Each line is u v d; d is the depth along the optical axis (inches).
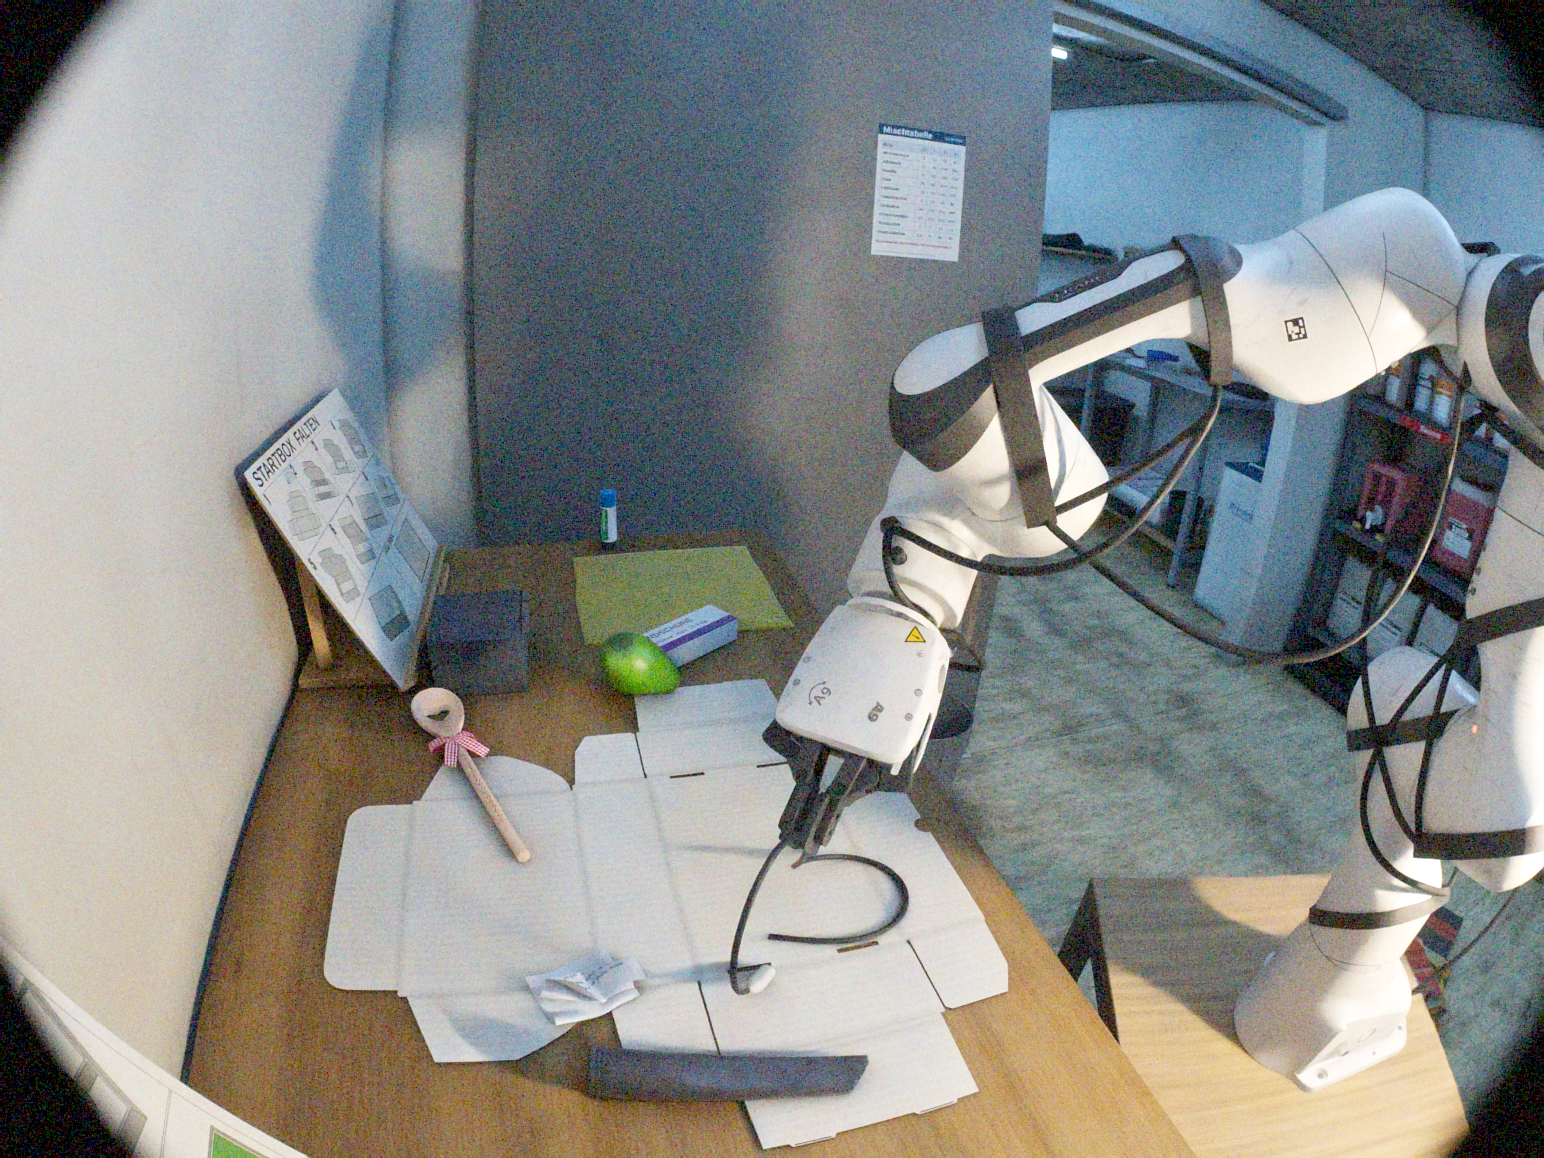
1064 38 104.39
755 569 47.45
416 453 61.88
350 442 39.49
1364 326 14.56
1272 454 94.21
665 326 61.94
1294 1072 19.98
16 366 11.23
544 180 54.25
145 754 17.53
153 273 18.29
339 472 36.27
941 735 80.13
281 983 18.06
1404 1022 20.60
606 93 52.61
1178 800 78.06
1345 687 98.85
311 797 26.12
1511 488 14.61
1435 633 82.11
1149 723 91.92
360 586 32.99
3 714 10.50
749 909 17.95
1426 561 81.17
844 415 69.49
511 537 65.29
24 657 11.72
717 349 63.94
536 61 49.85
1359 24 57.58
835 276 64.08
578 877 24.50
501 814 26.19
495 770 29.12
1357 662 94.04
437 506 64.26
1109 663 105.40
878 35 55.84
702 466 67.74
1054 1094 17.32
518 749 30.67
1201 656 107.70
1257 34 65.24
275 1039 16.13
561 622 40.52
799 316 64.70
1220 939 27.35
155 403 19.52
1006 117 61.69
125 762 16.19
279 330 32.08
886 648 21.45
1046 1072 18.05
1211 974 25.67
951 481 20.58
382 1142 14.19
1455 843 14.93
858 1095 17.54
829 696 21.22
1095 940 29.07
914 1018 20.02
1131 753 86.27
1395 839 18.61
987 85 59.97
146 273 17.79
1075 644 110.12
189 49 16.76
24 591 11.95
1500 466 66.69
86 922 12.01
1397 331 14.36
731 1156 15.71
